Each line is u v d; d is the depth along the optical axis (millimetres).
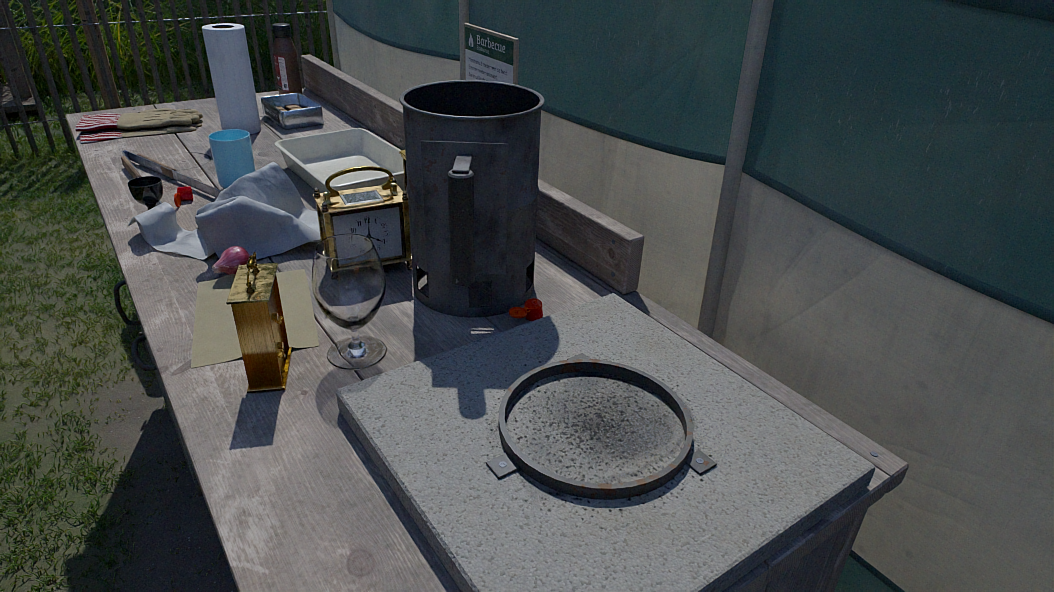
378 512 629
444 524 582
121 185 1279
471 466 642
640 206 1319
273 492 645
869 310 964
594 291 999
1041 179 751
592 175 1393
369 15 2083
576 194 1445
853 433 748
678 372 782
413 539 604
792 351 1113
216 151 1216
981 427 869
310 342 859
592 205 1415
